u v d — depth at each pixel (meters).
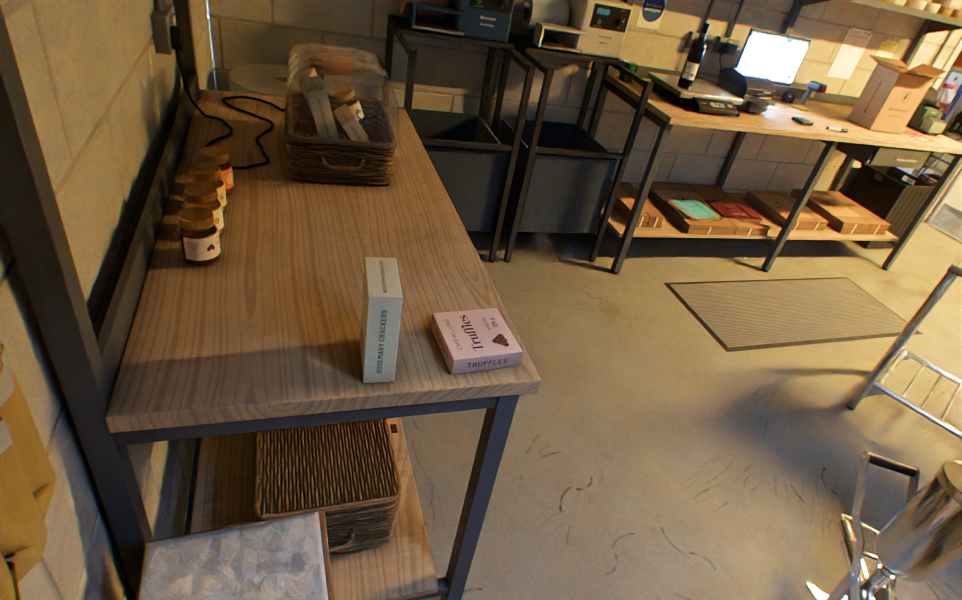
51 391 0.728
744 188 4.137
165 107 1.514
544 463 2.018
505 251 3.075
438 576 1.612
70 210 0.816
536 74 3.141
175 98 1.661
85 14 0.909
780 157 4.065
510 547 1.729
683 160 3.812
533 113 3.274
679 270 3.416
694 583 1.753
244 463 1.527
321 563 0.888
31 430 0.525
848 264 3.993
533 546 1.747
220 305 0.994
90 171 0.907
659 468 2.106
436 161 2.643
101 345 0.788
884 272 4.004
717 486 2.091
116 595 0.960
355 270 1.161
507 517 1.811
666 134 2.764
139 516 0.920
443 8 2.526
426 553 1.423
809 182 3.287
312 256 1.171
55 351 0.697
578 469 2.026
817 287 3.583
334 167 1.384
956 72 7.197
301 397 0.862
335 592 1.304
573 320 2.771
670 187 3.731
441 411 0.991
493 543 1.728
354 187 1.459
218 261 1.094
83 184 0.873
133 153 1.171
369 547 1.407
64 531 0.753
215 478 1.475
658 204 3.560
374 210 1.381
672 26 3.219
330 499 1.262
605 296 3.009
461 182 2.748
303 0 2.593
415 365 0.969
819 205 3.953
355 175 1.449
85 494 0.833
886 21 3.649
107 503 0.873
